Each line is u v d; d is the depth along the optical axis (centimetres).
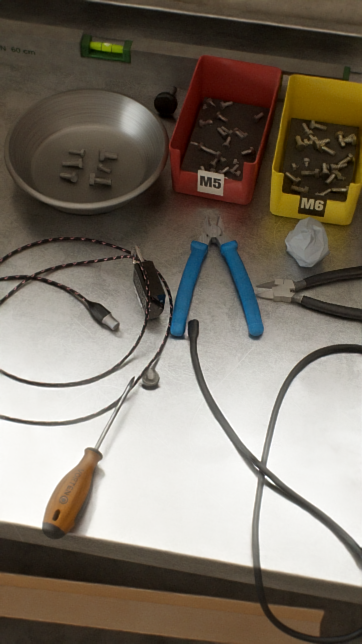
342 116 128.7
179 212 122.7
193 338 111.6
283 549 99.4
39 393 108.7
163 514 101.3
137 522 100.8
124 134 128.6
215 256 119.1
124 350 111.8
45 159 126.6
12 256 118.8
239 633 160.2
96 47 132.4
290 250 117.4
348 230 121.5
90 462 101.6
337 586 98.0
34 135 126.6
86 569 166.1
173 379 109.8
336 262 118.8
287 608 157.9
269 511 101.6
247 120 128.9
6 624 161.0
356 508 101.8
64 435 106.0
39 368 110.4
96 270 117.8
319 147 125.7
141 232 120.9
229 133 127.4
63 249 119.4
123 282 116.9
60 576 165.4
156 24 136.0
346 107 127.5
